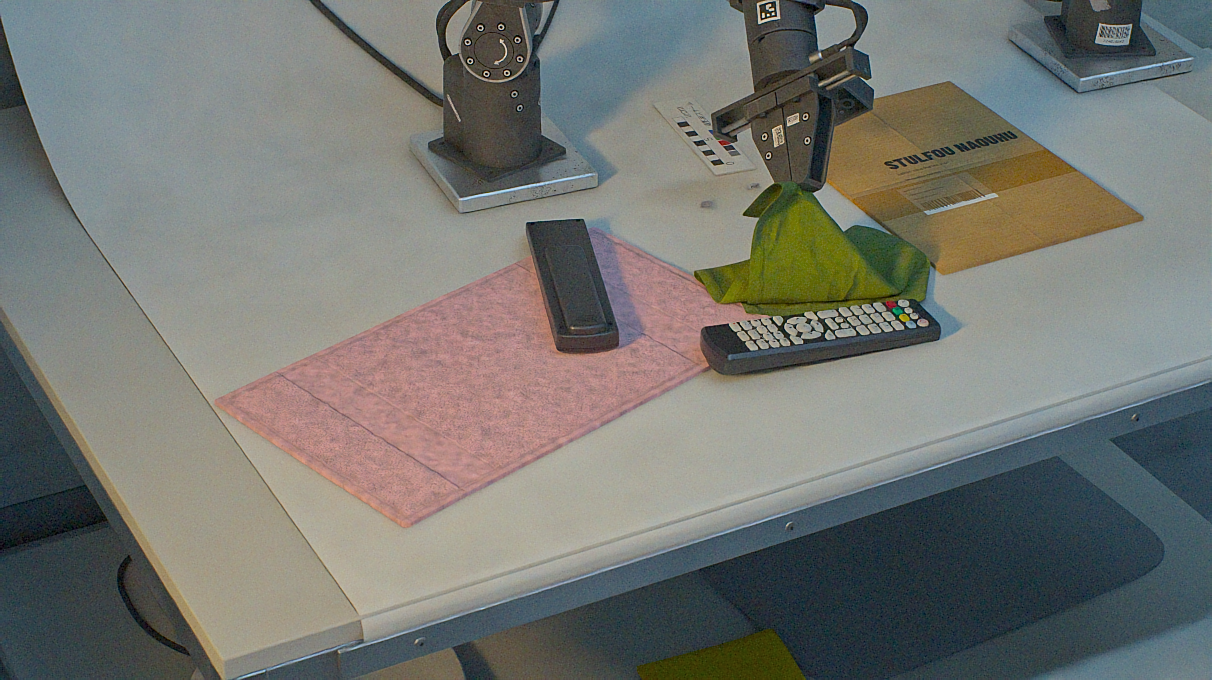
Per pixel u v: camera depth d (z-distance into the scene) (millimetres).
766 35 2082
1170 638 2520
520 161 2236
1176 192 2256
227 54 2334
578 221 2160
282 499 1843
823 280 2064
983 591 2570
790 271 2059
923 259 2124
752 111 2088
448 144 2271
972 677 2465
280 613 1734
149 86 2298
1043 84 2436
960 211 2212
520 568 1781
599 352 2010
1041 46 2469
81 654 2476
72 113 2264
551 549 1796
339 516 1826
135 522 1823
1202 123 2371
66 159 2237
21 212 2201
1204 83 2447
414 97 2361
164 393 1963
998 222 2197
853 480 1894
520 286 2094
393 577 1766
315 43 2367
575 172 2238
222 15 2344
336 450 1889
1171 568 2618
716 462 1890
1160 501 2718
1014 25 2509
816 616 2532
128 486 1858
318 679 1740
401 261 2134
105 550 2619
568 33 2450
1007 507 2695
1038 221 2199
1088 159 2307
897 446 1913
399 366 1988
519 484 1863
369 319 2055
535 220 2197
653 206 2221
